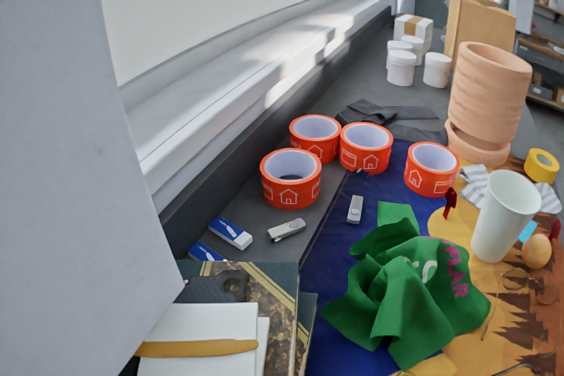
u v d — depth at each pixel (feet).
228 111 1.543
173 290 0.908
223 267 1.163
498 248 1.300
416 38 3.342
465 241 1.504
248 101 1.686
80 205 0.553
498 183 1.366
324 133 2.182
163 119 1.441
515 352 1.012
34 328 0.470
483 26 2.225
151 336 0.875
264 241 1.581
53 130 0.460
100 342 0.653
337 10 3.280
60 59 0.430
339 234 1.593
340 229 1.618
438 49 3.986
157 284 0.832
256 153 1.929
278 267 1.141
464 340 1.108
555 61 7.626
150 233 0.767
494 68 1.575
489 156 1.905
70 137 0.498
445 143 2.126
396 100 2.689
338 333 1.202
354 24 3.176
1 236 0.394
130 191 0.675
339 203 1.757
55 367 0.520
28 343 0.453
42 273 0.486
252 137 1.835
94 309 0.627
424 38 3.536
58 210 0.505
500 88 1.620
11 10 0.309
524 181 1.286
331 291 1.353
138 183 0.693
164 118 1.447
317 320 1.252
